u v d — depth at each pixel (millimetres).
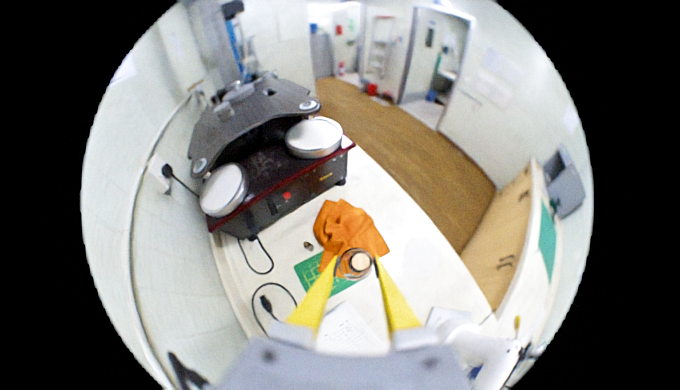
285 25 1120
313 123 397
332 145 346
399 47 1469
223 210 278
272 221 439
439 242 423
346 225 455
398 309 71
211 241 395
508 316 220
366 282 385
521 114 652
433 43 1325
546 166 543
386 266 403
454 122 1675
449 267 381
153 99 181
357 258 130
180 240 255
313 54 2594
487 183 1578
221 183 313
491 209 1281
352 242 429
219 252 396
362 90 2672
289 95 344
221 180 317
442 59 1884
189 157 261
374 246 431
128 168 109
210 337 158
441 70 2123
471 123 1428
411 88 2164
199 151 263
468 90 1162
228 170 331
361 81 2480
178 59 300
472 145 1600
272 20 952
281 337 50
